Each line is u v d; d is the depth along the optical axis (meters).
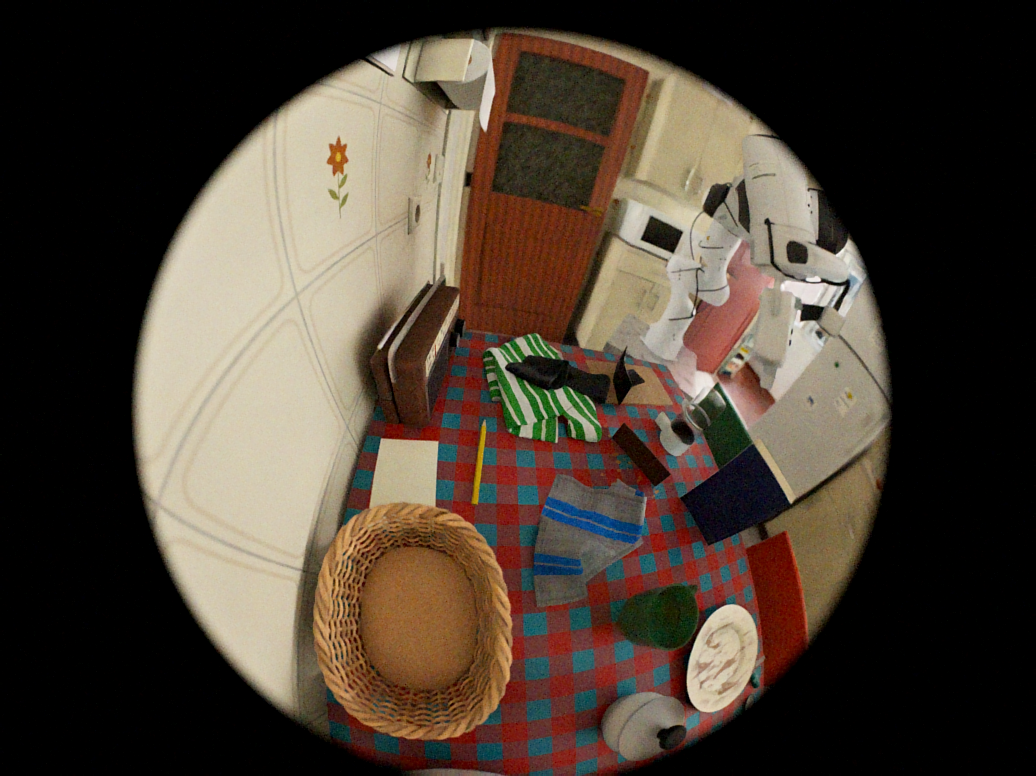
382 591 0.236
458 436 0.405
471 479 0.363
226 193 0.055
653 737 0.096
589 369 0.573
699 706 0.141
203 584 0.060
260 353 0.138
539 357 0.525
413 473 0.343
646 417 0.513
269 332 0.145
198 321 0.072
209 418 0.092
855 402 0.531
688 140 0.674
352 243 0.242
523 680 0.197
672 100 0.511
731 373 2.384
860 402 0.498
